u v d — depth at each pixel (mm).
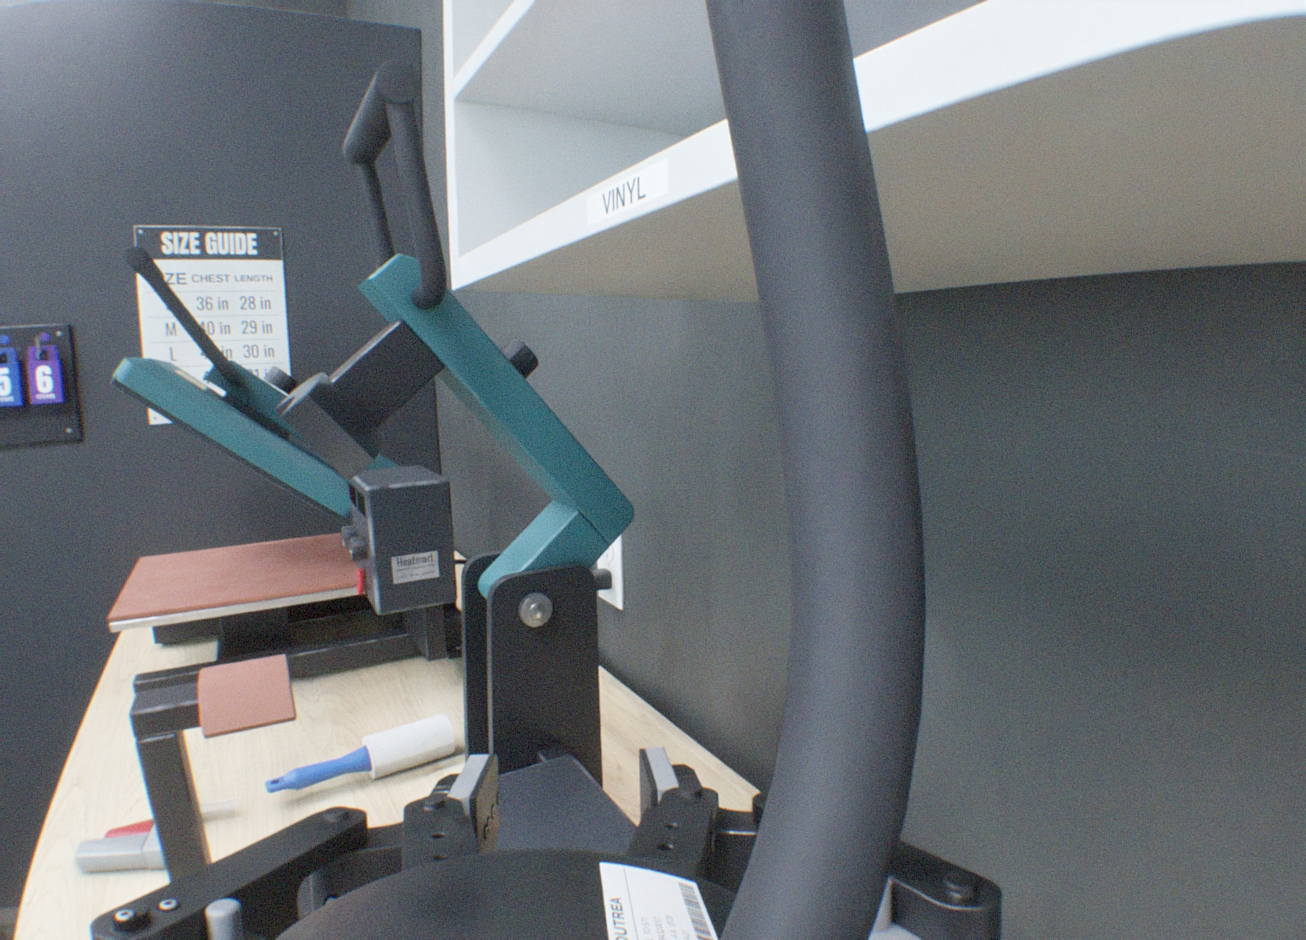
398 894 55
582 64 369
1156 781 380
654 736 840
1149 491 375
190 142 1384
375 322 1643
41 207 1255
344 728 956
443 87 1461
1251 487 328
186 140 1379
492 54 351
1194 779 361
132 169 1335
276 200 1493
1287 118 121
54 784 1392
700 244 297
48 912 560
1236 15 87
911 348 508
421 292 490
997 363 450
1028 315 427
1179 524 362
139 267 937
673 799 144
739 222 252
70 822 705
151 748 471
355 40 1521
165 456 1450
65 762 1402
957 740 505
